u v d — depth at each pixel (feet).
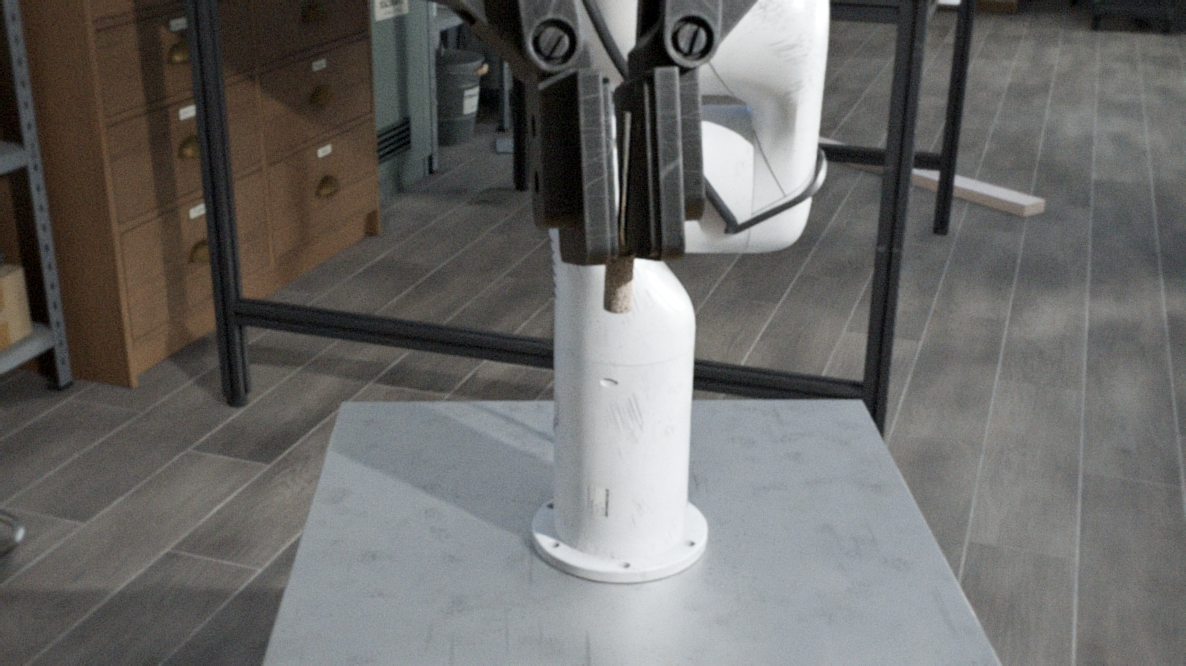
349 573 3.107
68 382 9.204
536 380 9.432
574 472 3.082
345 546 3.214
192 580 7.064
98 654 6.470
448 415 3.872
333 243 11.754
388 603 2.998
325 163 11.241
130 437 8.549
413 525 3.307
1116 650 6.614
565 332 2.982
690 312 3.016
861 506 3.424
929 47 21.175
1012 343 10.168
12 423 8.709
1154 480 8.217
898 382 9.486
